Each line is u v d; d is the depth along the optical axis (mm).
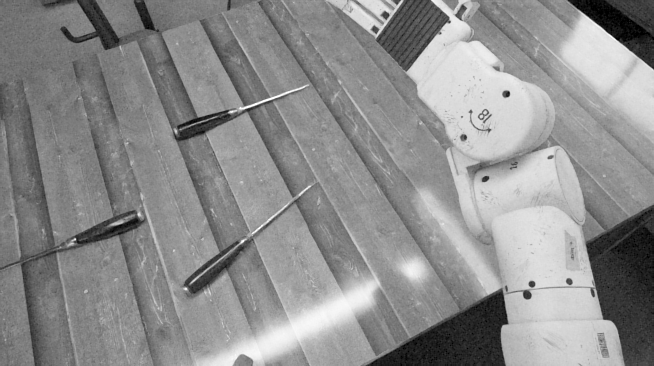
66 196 791
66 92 924
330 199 776
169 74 945
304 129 859
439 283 693
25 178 813
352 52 969
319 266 712
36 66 1613
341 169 809
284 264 715
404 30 496
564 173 414
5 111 900
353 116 874
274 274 707
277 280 701
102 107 900
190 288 673
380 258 717
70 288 701
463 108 420
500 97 398
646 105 873
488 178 439
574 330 354
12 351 652
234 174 808
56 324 672
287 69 946
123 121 880
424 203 768
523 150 442
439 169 804
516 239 406
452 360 1374
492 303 1465
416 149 829
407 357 1382
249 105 878
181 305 683
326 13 1040
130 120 881
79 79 943
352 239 736
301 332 658
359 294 687
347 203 772
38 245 741
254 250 729
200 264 718
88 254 731
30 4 1448
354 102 893
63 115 891
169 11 1701
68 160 832
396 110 880
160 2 1657
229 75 940
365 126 860
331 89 913
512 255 405
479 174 451
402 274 702
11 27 1472
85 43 1636
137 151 840
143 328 666
